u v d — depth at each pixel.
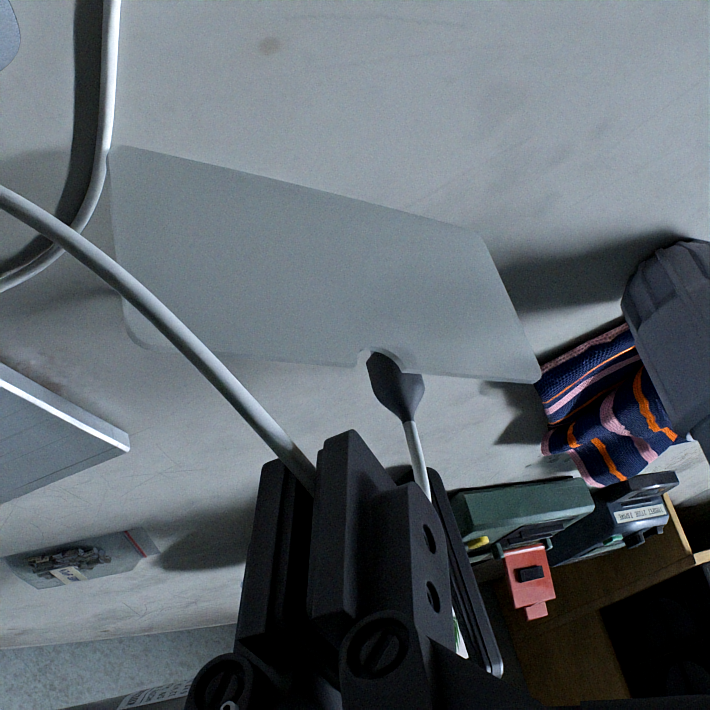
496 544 0.570
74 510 0.378
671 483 0.687
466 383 0.371
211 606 0.657
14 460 0.287
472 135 0.214
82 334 0.246
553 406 0.401
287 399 0.332
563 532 0.700
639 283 0.299
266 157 0.200
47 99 0.161
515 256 0.279
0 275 0.208
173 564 0.509
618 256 0.301
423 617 0.107
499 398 0.401
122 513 0.399
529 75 0.197
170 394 0.299
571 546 0.691
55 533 0.400
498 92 0.201
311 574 0.110
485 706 0.087
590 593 0.848
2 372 0.240
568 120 0.218
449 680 0.093
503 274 0.289
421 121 0.203
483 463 0.495
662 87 0.214
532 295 0.310
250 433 0.352
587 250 0.290
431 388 0.364
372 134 0.203
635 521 0.675
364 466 0.130
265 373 0.306
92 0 0.143
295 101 0.185
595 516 0.669
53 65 0.153
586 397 0.414
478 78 0.194
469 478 0.516
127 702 0.184
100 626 0.625
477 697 0.089
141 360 0.271
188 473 0.374
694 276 0.286
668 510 0.768
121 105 0.170
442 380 0.360
